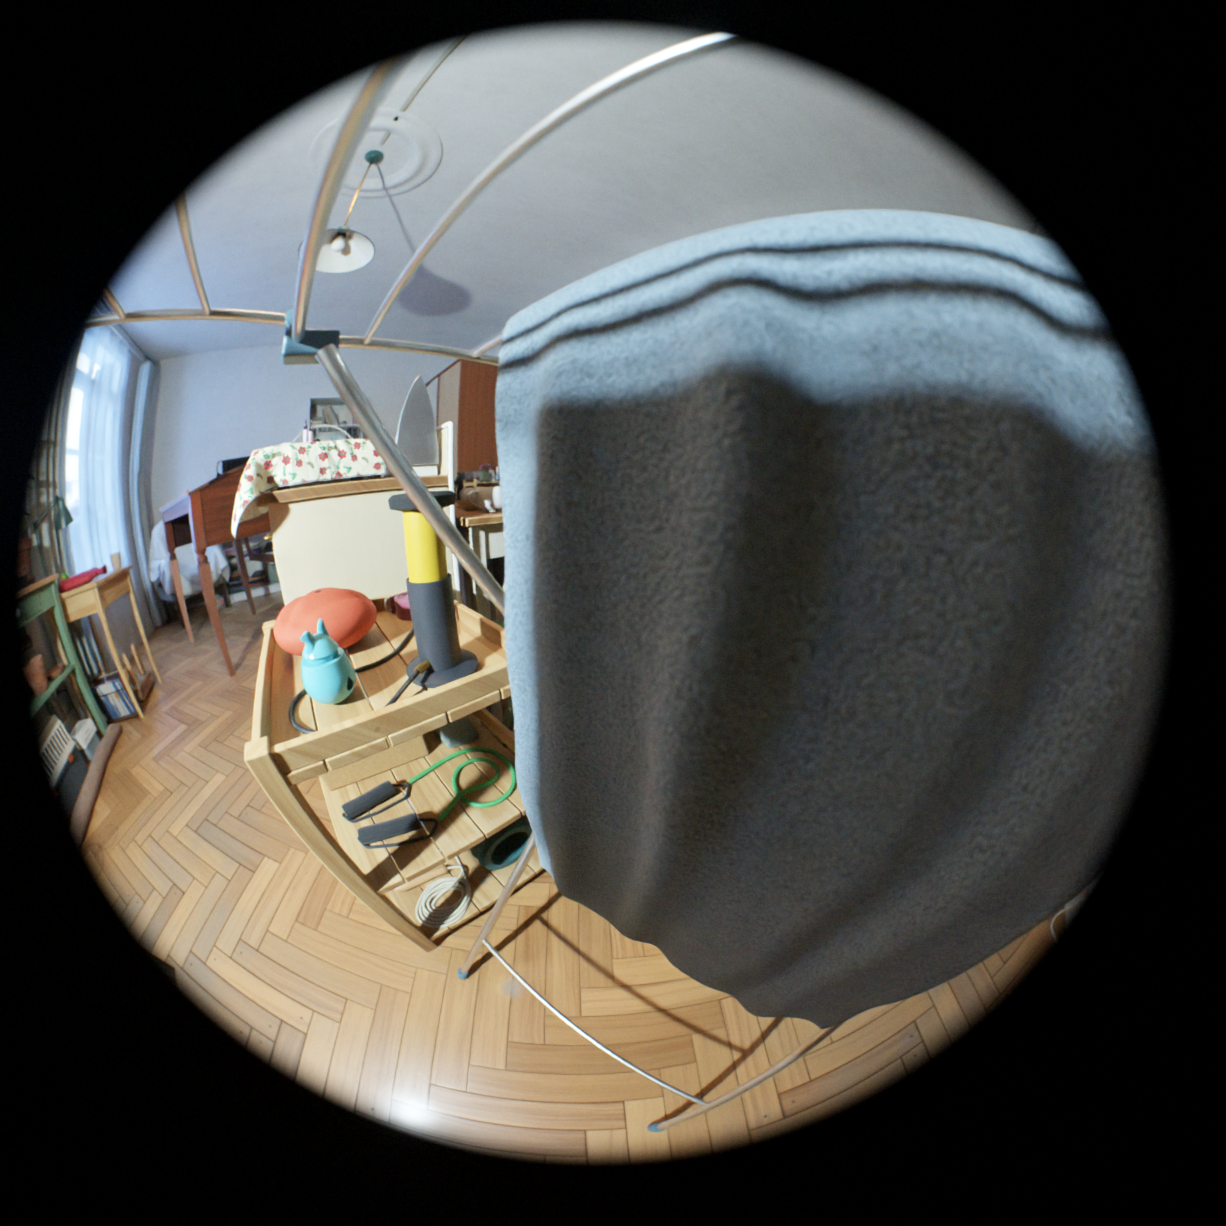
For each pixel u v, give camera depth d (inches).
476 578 10.53
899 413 2.52
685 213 43.57
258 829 18.87
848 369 2.87
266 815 21.01
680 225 48.36
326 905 15.00
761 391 3.28
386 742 11.62
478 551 34.50
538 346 5.98
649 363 4.53
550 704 8.16
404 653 18.55
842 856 3.60
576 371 5.35
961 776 2.39
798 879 4.21
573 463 5.92
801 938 4.12
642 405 4.84
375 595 26.22
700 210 41.62
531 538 7.56
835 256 2.18
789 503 3.70
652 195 38.73
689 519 4.42
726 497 3.82
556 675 7.67
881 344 2.37
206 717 30.42
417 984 11.27
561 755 8.48
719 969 5.97
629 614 5.99
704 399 3.85
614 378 5.05
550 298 5.42
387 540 26.04
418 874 13.45
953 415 2.01
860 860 3.35
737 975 5.52
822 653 3.94
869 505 3.16
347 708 12.88
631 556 5.68
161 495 53.71
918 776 2.79
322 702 12.04
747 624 4.10
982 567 2.11
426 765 21.83
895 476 2.79
